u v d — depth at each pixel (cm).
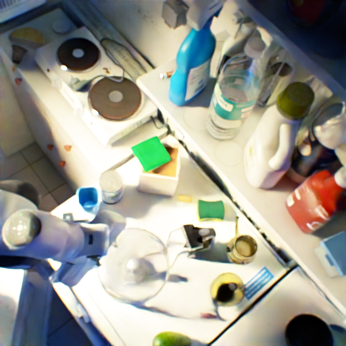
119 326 116.6
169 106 94.3
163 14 119.9
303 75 95.9
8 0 150.6
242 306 122.8
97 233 85.7
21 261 78.5
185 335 114.0
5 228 75.0
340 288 80.3
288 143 73.6
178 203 134.8
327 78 51.2
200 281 124.6
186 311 120.4
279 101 71.5
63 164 179.5
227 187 135.9
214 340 123.7
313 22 51.9
